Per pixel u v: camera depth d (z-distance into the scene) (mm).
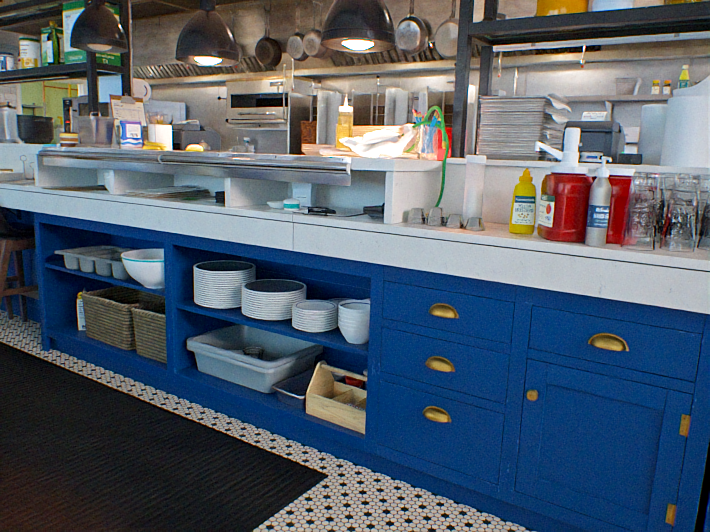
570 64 4665
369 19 1988
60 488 1941
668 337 1494
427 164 2029
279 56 4647
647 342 1524
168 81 7036
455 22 3721
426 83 5375
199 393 2636
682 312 1469
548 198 1635
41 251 3146
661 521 1562
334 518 1851
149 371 2739
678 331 1479
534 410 1720
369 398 2049
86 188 2995
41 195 2993
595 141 1903
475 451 1846
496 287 1735
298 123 5699
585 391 1630
